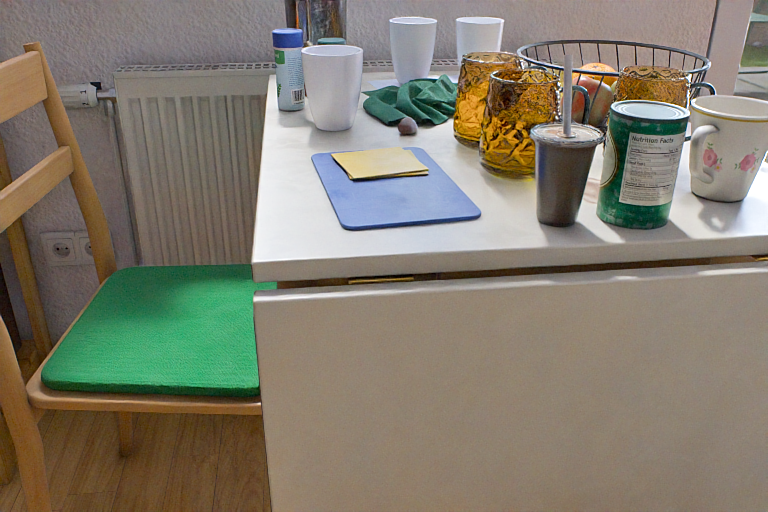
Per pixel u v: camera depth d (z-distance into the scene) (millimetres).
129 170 1420
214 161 1443
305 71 947
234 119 1408
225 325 1081
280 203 735
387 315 624
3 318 1524
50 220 1546
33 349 1601
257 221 693
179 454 1466
